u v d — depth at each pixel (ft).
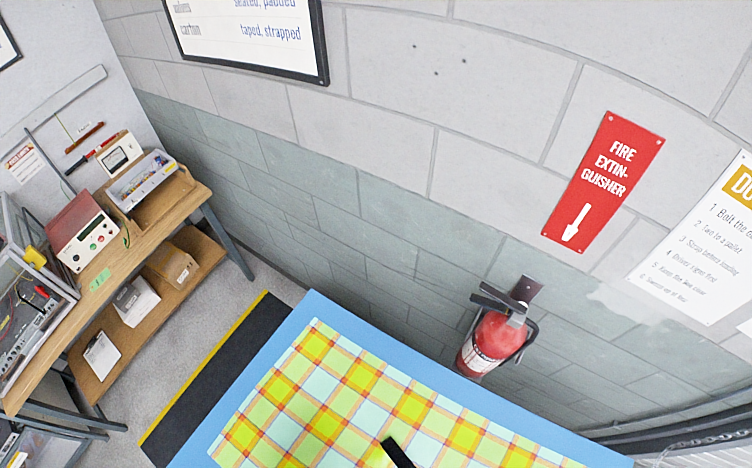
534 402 4.178
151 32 2.756
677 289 1.525
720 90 0.774
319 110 2.343
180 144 4.739
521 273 2.382
